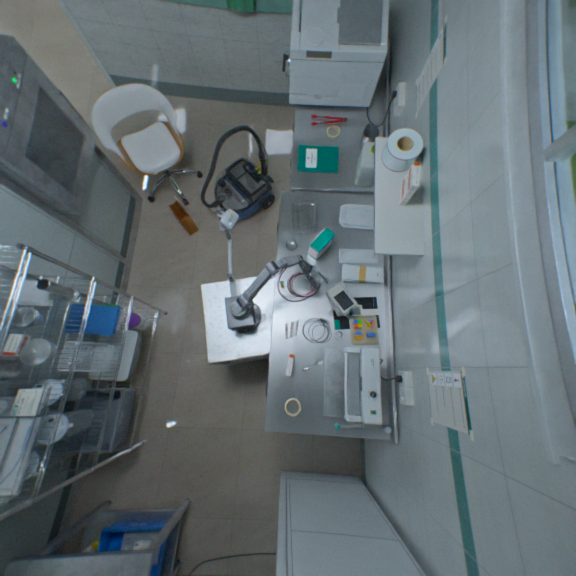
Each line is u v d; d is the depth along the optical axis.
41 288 1.663
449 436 1.286
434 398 1.406
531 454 0.898
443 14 1.647
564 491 0.813
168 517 2.357
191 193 3.213
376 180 1.666
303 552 1.492
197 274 3.006
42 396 1.667
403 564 1.482
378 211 1.623
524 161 1.021
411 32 2.080
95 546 2.280
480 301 1.114
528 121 1.055
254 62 3.061
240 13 2.710
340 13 2.101
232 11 2.702
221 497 2.564
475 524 1.138
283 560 1.433
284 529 1.681
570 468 0.795
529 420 0.902
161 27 2.866
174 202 3.185
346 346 1.987
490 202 1.103
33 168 1.784
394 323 1.935
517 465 0.946
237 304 1.826
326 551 1.514
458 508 1.233
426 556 1.493
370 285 2.088
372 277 2.055
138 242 3.074
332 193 2.324
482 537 1.106
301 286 2.079
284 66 2.263
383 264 2.126
